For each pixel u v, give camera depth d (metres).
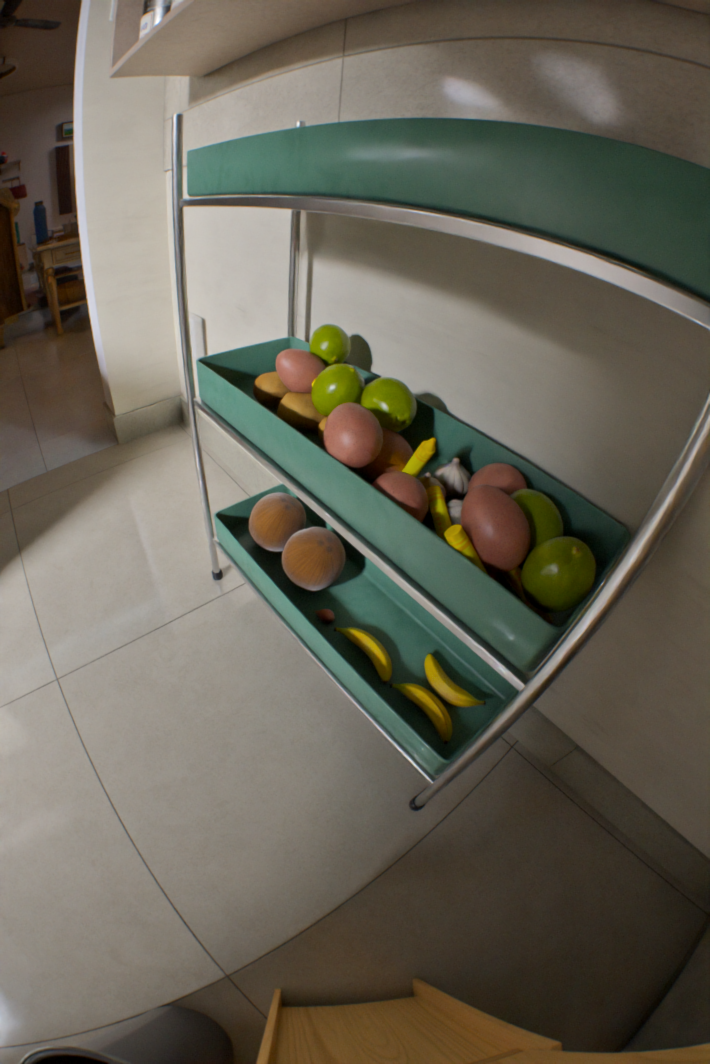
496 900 0.458
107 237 0.913
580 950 0.361
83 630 0.790
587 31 0.174
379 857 0.525
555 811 0.564
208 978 0.357
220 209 0.778
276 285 0.743
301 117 0.497
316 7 0.301
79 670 0.723
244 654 0.791
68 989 0.285
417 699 0.589
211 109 0.635
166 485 1.151
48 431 1.347
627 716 0.478
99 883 0.443
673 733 0.416
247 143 0.320
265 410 0.493
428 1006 0.281
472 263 0.438
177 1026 0.235
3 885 0.389
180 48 0.418
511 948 0.390
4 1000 0.221
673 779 0.424
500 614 0.322
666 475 0.356
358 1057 0.164
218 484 1.165
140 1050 0.149
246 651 0.796
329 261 0.615
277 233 0.677
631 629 0.444
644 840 0.472
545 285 0.383
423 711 0.597
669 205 0.123
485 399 0.509
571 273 0.354
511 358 0.456
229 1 0.271
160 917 0.422
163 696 0.709
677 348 0.299
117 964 0.345
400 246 0.504
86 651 0.756
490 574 0.377
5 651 0.723
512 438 0.500
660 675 0.421
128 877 0.461
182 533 1.018
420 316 0.533
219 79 0.572
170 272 1.088
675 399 0.321
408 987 0.358
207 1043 0.223
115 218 0.894
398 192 0.238
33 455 1.236
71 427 1.368
